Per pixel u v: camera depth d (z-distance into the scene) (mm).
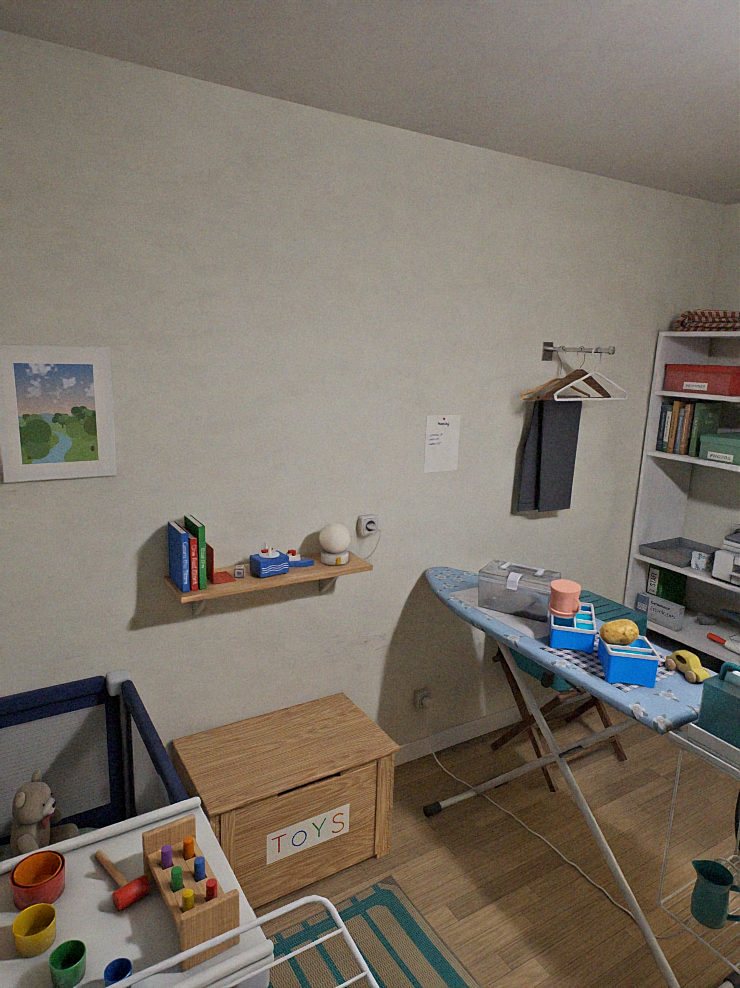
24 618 1950
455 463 2688
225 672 2337
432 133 2296
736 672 1612
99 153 1803
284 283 2152
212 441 2136
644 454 3285
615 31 1533
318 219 2167
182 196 1935
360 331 2335
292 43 1647
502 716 3155
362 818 2263
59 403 1859
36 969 1089
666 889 2259
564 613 2028
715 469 3409
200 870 1194
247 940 1151
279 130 2042
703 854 2423
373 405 2427
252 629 2357
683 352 3259
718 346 3341
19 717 1964
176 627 2205
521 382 2788
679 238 3120
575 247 2788
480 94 1932
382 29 1558
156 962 1106
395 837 2446
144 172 1870
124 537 2052
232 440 2170
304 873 2178
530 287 2704
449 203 2417
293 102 2047
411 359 2473
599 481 3187
